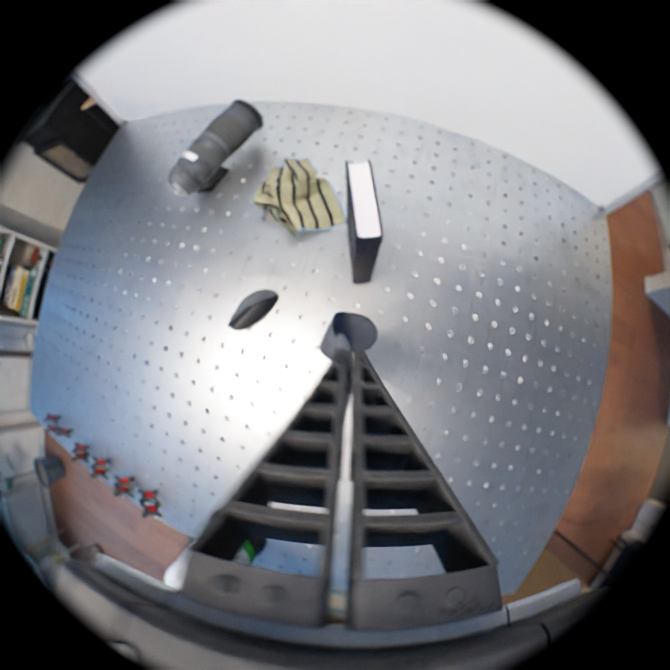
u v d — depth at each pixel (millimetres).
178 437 546
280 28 323
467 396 509
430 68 371
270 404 536
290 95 558
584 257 501
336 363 113
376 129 561
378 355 527
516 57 243
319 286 544
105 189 621
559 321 500
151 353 563
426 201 540
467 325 518
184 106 606
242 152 594
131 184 609
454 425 507
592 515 1132
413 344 524
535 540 464
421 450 72
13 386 1204
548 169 505
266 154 576
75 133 684
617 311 1224
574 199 511
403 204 543
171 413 551
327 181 554
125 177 615
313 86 514
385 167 552
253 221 564
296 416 85
